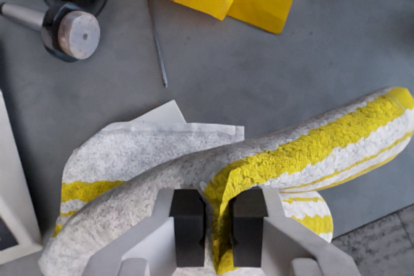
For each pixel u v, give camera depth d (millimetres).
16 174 280
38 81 317
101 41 323
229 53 322
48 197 304
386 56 322
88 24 290
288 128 131
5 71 318
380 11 328
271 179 107
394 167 309
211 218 100
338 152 120
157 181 142
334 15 327
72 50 283
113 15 326
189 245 98
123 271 74
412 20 327
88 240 207
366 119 128
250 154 107
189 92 317
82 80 318
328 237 240
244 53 322
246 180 101
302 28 325
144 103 315
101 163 286
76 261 245
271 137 122
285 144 113
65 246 232
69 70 319
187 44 323
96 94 316
